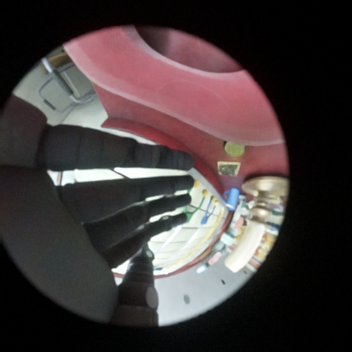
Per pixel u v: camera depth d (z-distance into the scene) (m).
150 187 0.057
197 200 0.178
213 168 0.166
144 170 0.182
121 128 0.193
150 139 0.194
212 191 0.200
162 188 0.059
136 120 0.189
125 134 0.208
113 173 0.182
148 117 0.156
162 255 0.168
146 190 0.056
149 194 0.057
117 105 0.125
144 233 0.054
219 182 0.187
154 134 0.191
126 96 0.059
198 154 0.183
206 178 0.191
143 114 0.149
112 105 0.125
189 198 0.065
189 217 0.130
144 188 0.057
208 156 0.146
